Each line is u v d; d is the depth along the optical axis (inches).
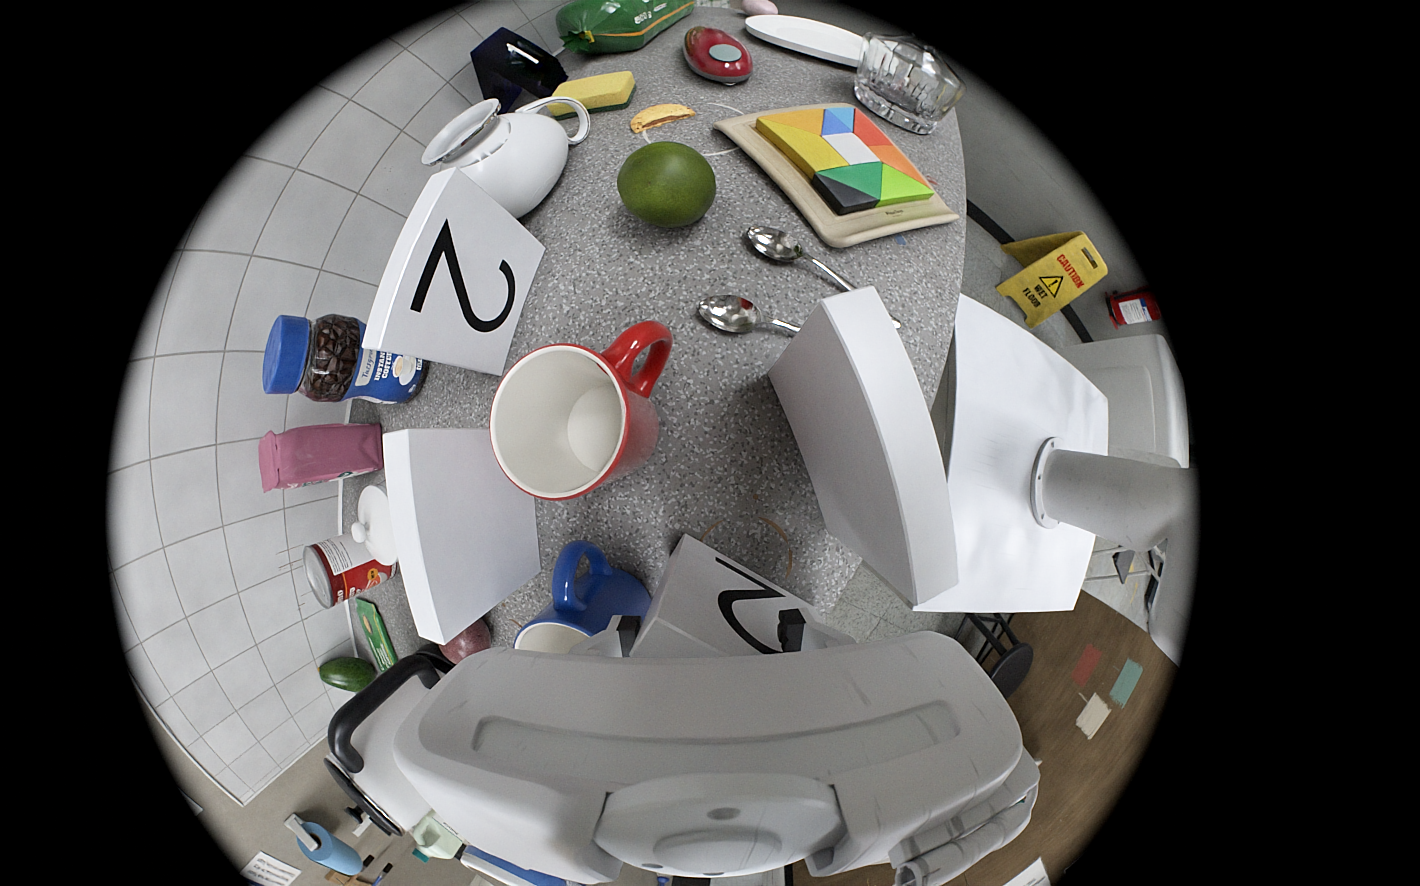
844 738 2.49
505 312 8.32
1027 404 7.82
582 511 10.15
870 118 4.01
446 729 2.70
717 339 8.22
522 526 9.70
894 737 2.27
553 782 2.16
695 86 5.14
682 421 8.95
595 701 3.47
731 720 3.00
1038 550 8.93
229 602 5.90
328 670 12.90
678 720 3.10
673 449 9.18
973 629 39.54
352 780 5.56
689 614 5.43
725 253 7.50
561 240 8.20
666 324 8.38
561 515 10.33
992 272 24.47
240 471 6.09
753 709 3.11
